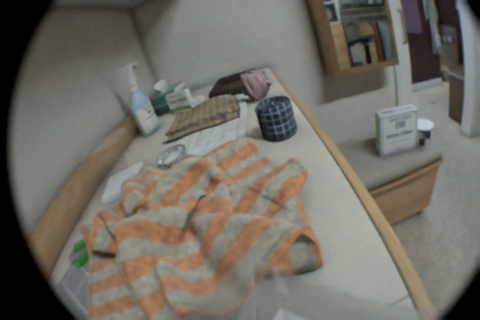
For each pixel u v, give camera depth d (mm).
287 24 932
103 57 594
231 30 929
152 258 180
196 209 257
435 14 1850
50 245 238
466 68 1145
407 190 896
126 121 651
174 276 167
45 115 326
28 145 263
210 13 880
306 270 169
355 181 258
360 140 1084
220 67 1006
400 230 1020
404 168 820
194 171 302
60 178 347
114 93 646
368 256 169
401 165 834
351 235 196
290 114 381
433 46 2085
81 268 220
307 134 387
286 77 1053
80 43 466
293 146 367
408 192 904
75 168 407
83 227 242
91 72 524
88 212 359
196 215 255
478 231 718
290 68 1034
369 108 1159
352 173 271
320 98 1115
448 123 1623
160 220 203
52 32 333
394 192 889
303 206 251
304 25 938
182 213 220
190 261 210
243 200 263
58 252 251
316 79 1067
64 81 400
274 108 365
